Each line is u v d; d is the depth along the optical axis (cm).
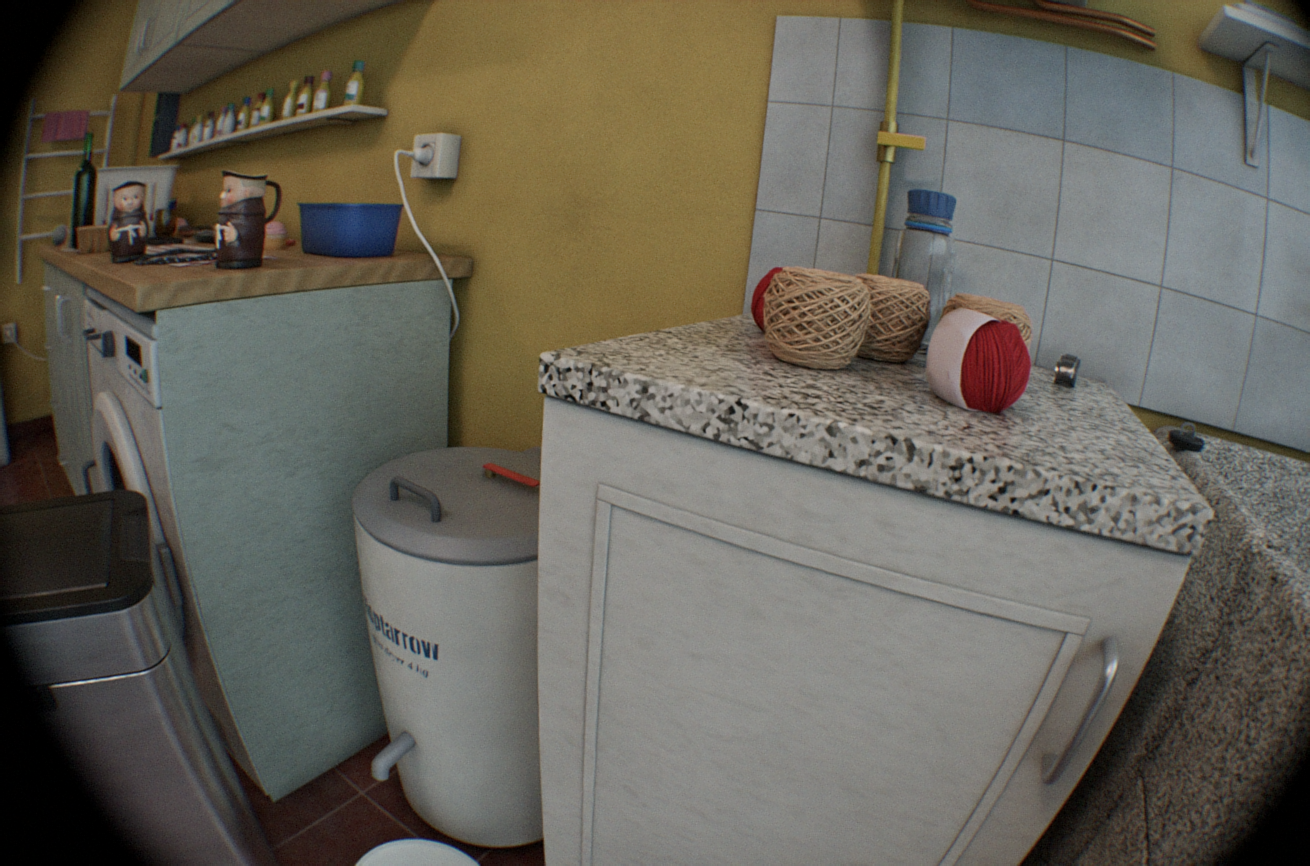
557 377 46.1
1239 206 54.7
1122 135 61.0
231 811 54.2
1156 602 30.1
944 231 63.9
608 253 97.0
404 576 69.9
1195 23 52.2
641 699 49.0
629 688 49.3
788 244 83.6
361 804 87.5
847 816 42.2
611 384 44.1
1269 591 25.9
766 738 44.3
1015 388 43.2
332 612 93.1
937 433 37.5
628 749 51.0
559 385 46.2
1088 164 64.0
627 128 92.0
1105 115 61.5
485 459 93.2
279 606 82.8
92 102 174.6
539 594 51.8
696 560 44.2
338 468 91.3
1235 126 52.6
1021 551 34.0
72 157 174.4
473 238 109.0
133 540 52.8
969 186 71.6
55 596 37.9
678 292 92.9
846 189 78.8
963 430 38.8
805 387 45.3
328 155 126.8
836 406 41.1
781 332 51.6
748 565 42.4
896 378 52.3
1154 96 57.6
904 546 37.4
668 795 50.1
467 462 91.0
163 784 45.7
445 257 106.9
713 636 44.7
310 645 89.0
